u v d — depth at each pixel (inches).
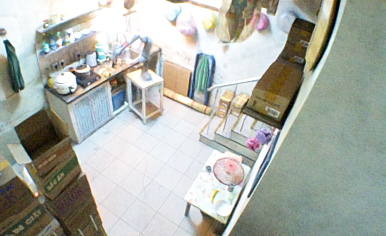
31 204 42.81
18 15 81.78
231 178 102.76
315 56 29.76
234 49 132.06
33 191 68.95
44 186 45.99
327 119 28.88
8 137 99.09
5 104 91.86
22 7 81.86
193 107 159.29
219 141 130.16
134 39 115.03
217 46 136.54
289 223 43.48
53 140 53.50
